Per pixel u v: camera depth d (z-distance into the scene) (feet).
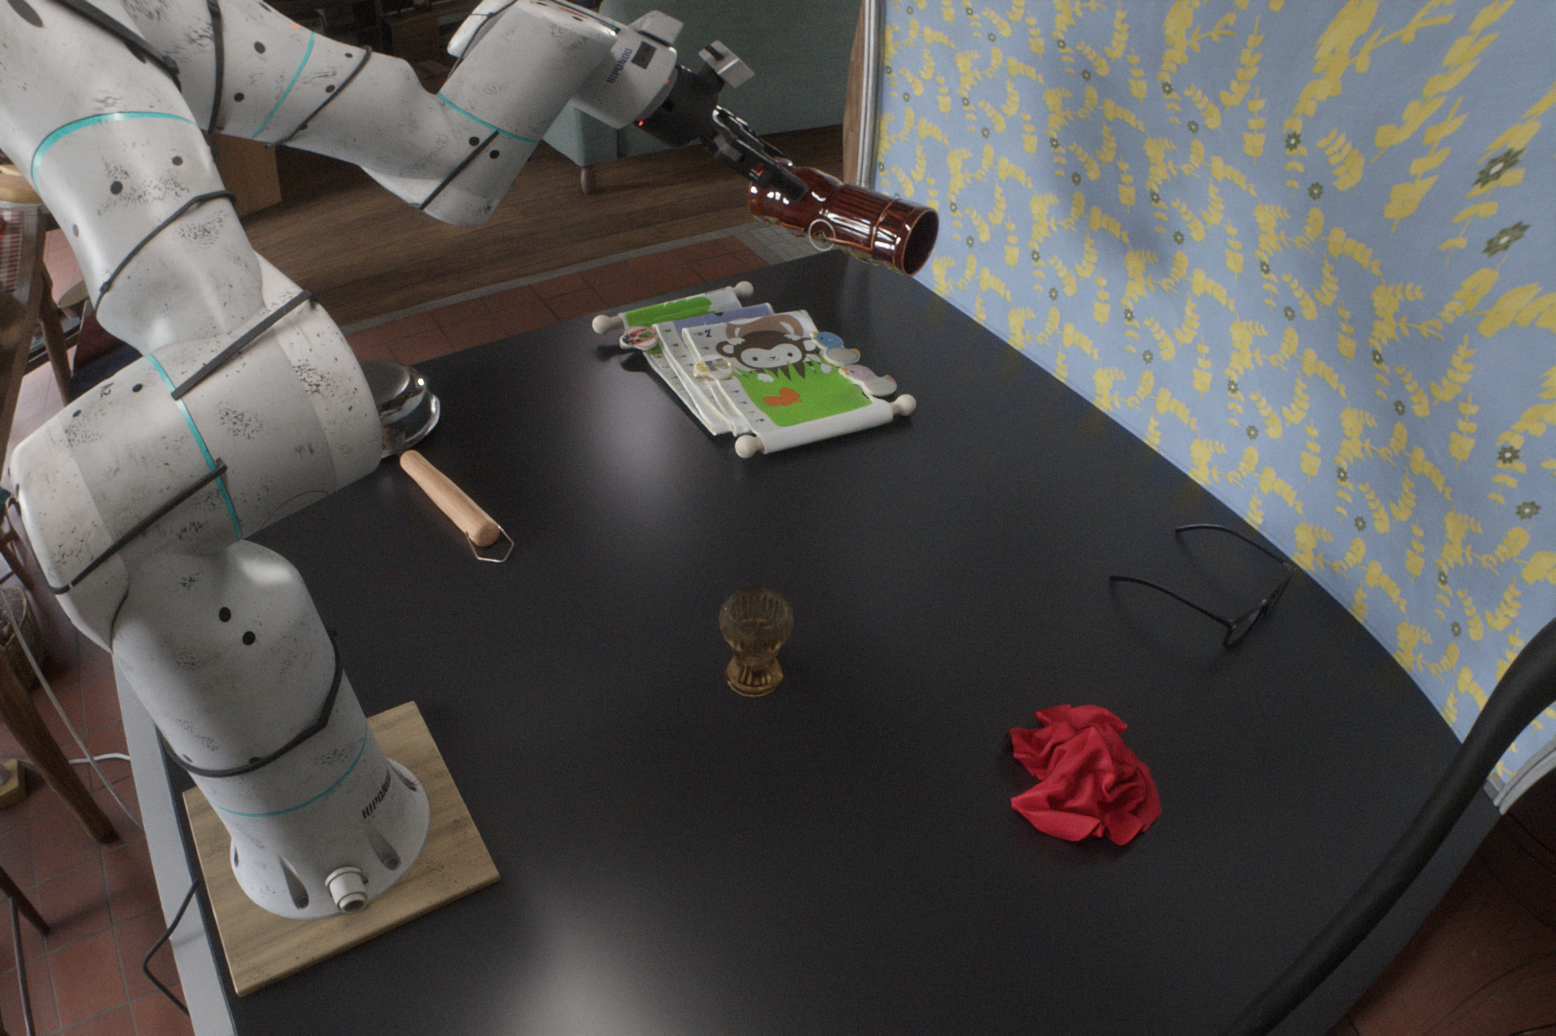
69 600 1.498
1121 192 3.232
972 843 2.594
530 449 3.689
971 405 3.864
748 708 2.889
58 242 12.722
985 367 4.041
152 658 1.724
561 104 2.349
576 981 2.354
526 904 2.484
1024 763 2.731
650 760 2.769
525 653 3.031
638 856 2.571
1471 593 2.540
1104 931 2.431
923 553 3.315
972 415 3.821
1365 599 3.062
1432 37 2.156
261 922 2.419
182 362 1.527
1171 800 2.677
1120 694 2.918
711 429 3.721
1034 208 3.673
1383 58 2.209
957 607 3.152
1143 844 2.590
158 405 1.491
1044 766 2.709
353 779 2.250
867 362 4.061
